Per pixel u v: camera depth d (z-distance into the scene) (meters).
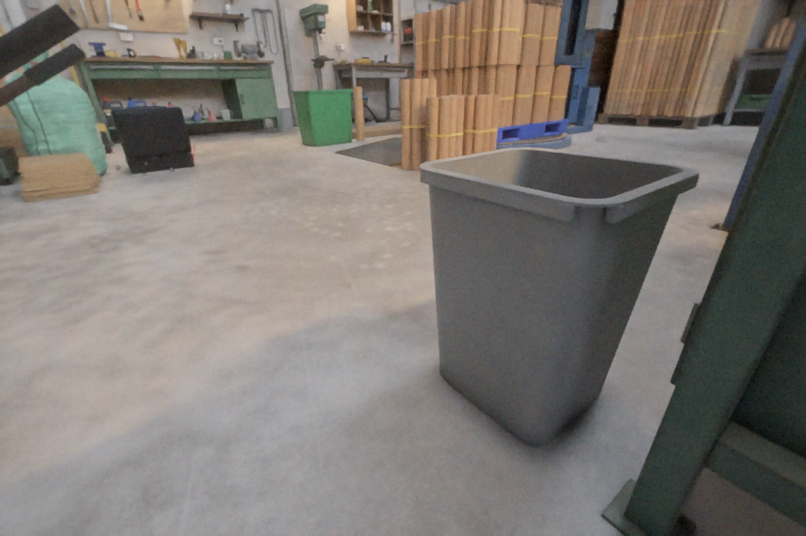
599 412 0.630
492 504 0.496
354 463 0.555
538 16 3.115
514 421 0.574
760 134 1.237
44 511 0.501
